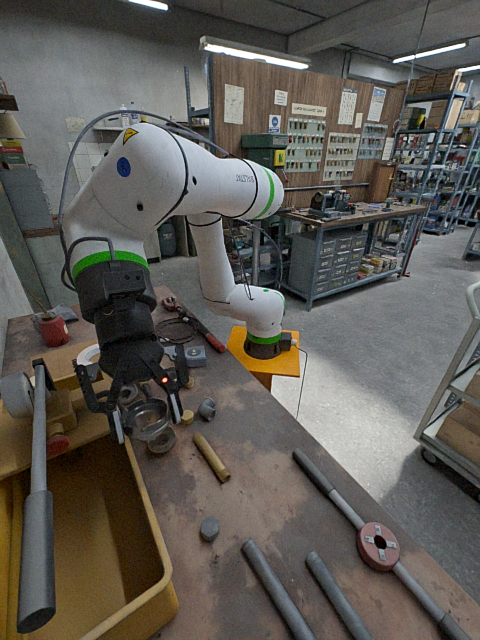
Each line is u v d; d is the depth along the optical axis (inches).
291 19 146.03
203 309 115.83
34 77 119.80
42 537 9.63
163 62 140.79
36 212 90.03
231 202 20.75
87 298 14.13
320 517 19.89
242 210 22.98
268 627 15.26
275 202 27.42
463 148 197.73
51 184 138.48
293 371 40.03
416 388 78.56
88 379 13.43
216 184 17.04
